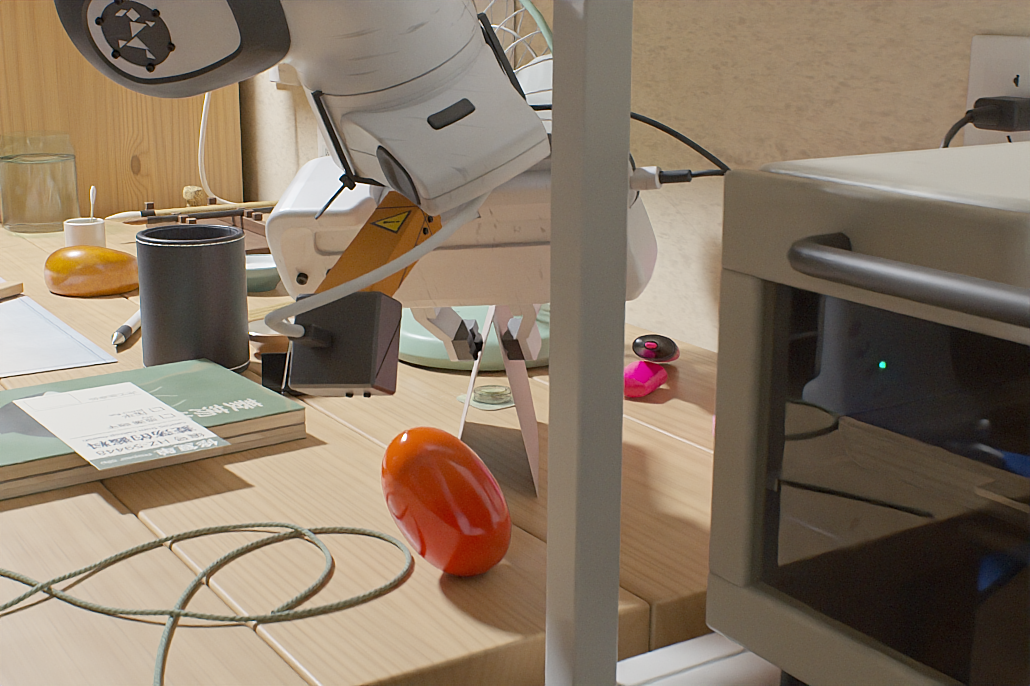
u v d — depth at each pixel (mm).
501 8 1263
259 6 594
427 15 613
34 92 1638
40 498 754
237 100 1774
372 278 580
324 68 622
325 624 606
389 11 601
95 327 1136
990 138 827
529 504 749
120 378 914
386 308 600
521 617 614
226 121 1771
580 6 497
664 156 1101
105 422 818
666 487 775
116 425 813
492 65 635
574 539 544
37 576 654
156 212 1527
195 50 605
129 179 1719
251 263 1313
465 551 633
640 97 1118
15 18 1610
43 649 582
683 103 1074
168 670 565
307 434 865
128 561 672
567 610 555
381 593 638
